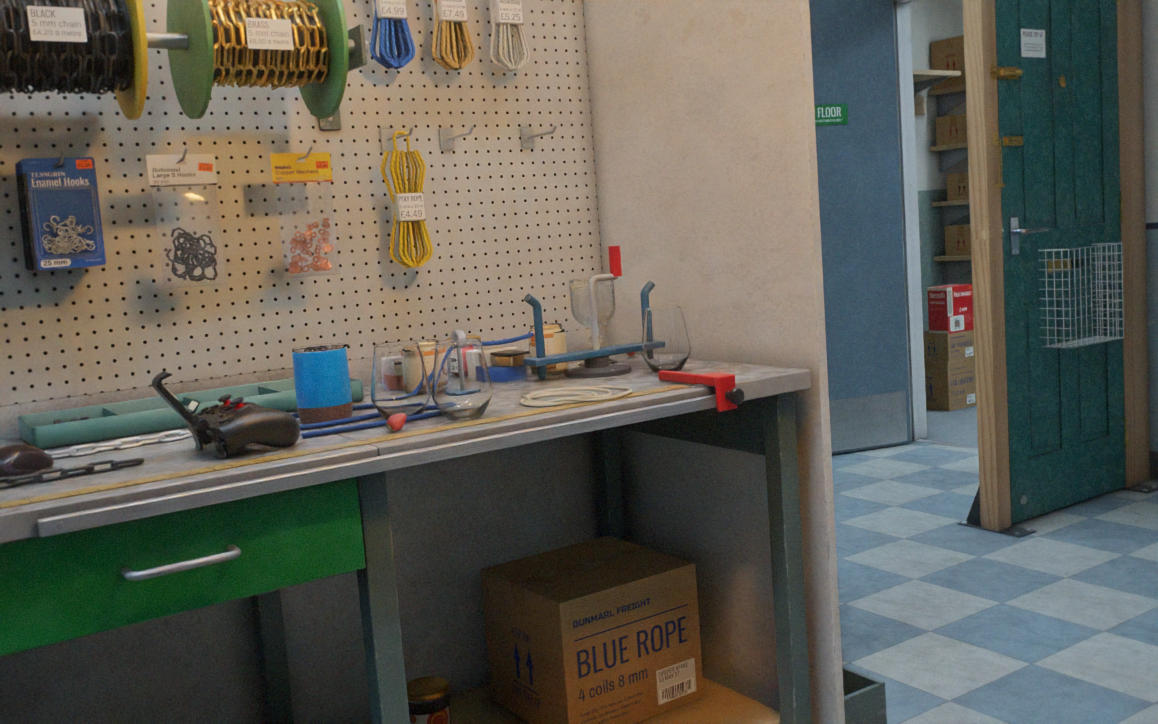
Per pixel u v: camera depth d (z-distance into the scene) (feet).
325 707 6.682
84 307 5.817
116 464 4.503
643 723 6.471
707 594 7.105
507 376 6.407
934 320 19.552
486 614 6.880
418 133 6.819
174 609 4.251
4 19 4.880
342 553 4.619
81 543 4.053
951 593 10.323
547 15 7.285
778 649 6.239
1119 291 12.521
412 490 6.926
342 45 5.642
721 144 6.452
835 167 16.170
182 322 6.098
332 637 6.683
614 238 7.473
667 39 6.743
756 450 6.233
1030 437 12.401
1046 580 10.485
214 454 4.710
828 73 16.004
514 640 6.617
